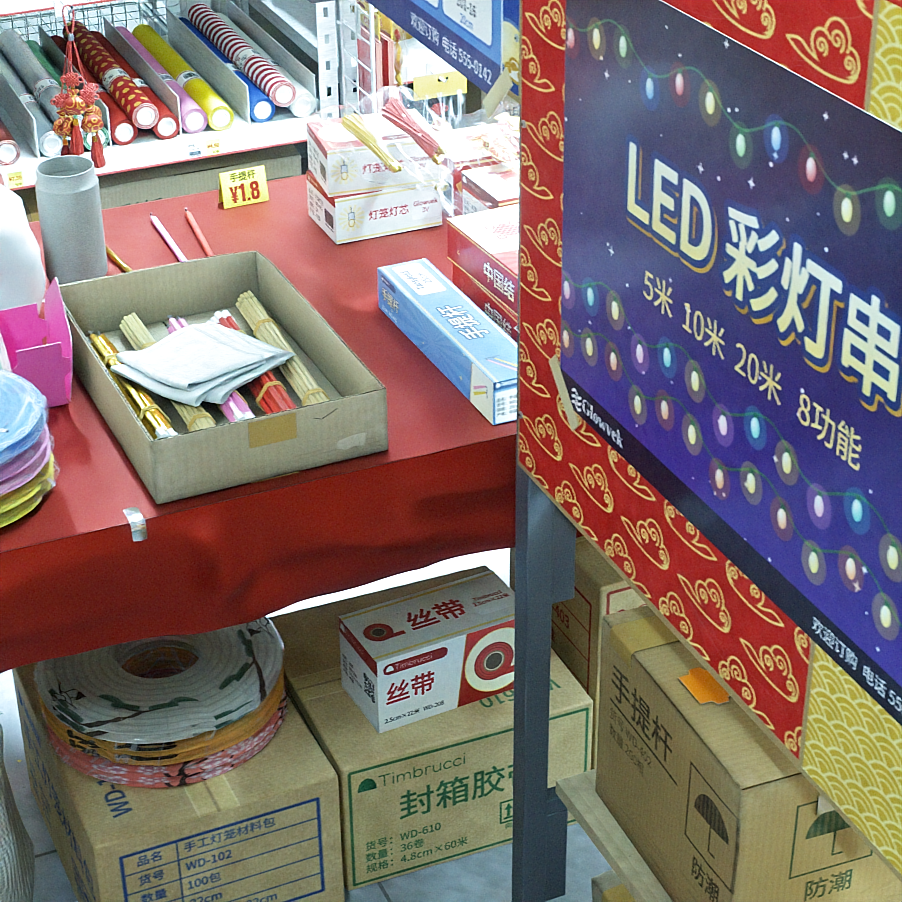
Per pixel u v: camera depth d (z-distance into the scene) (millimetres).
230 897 2302
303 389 1974
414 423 1960
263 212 2424
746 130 1375
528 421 1868
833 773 1460
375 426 1891
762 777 1787
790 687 1494
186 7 4146
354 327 2147
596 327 1676
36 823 2540
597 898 2174
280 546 1867
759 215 1383
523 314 1823
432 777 2389
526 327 1823
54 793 2381
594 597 2429
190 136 3471
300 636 2559
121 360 1990
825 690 1445
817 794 1817
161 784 2257
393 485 1893
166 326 2103
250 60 3606
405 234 2364
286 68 3665
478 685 2425
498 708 2424
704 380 1514
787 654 1487
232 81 3556
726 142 1404
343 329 2143
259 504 1848
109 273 2273
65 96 3244
